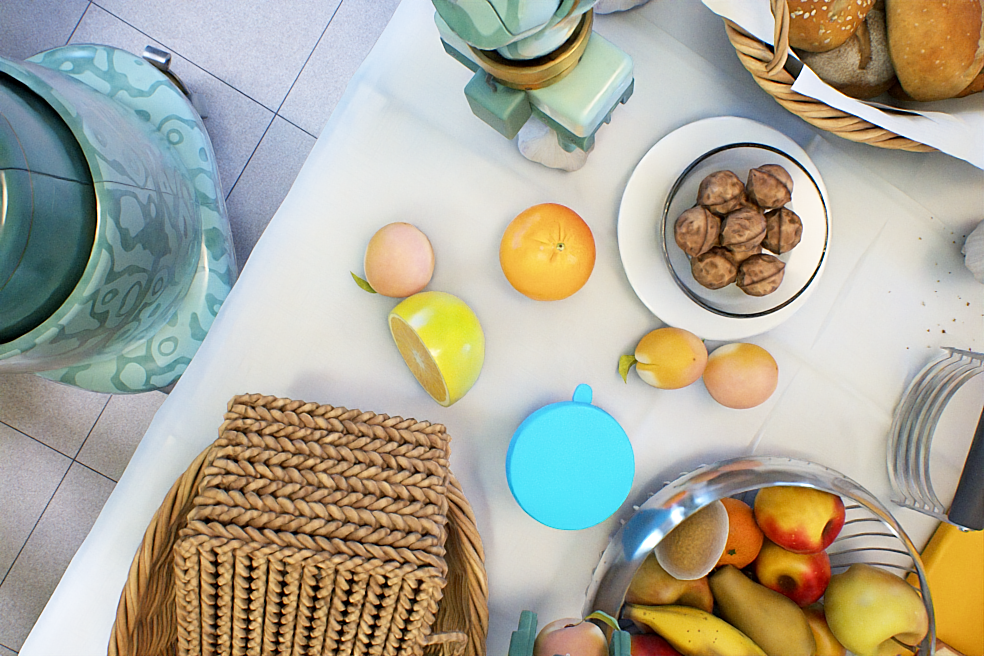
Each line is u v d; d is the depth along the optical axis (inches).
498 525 25.10
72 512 52.43
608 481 21.58
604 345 25.02
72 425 52.01
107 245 31.52
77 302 31.45
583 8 14.51
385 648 17.00
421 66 23.78
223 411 23.93
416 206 24.08
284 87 51.82
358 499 15.98
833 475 22.71
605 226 24.72
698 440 25.59
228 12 51.10
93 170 31.05
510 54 15.90
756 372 23.31
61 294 31.25
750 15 18.37
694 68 24.66
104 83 40.98
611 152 24.59
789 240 22.73
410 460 16.99
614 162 24.62
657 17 24.46
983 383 26.50
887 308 25.93
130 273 33.92
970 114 21.12
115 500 24.20
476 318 22.57
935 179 25.81
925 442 26.41
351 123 23.80
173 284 39.12
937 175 25.81
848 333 25.86
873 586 22.58
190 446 23.90
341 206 23.85
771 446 25.88
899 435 26.20
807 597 23.64
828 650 23.70
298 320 23.97
